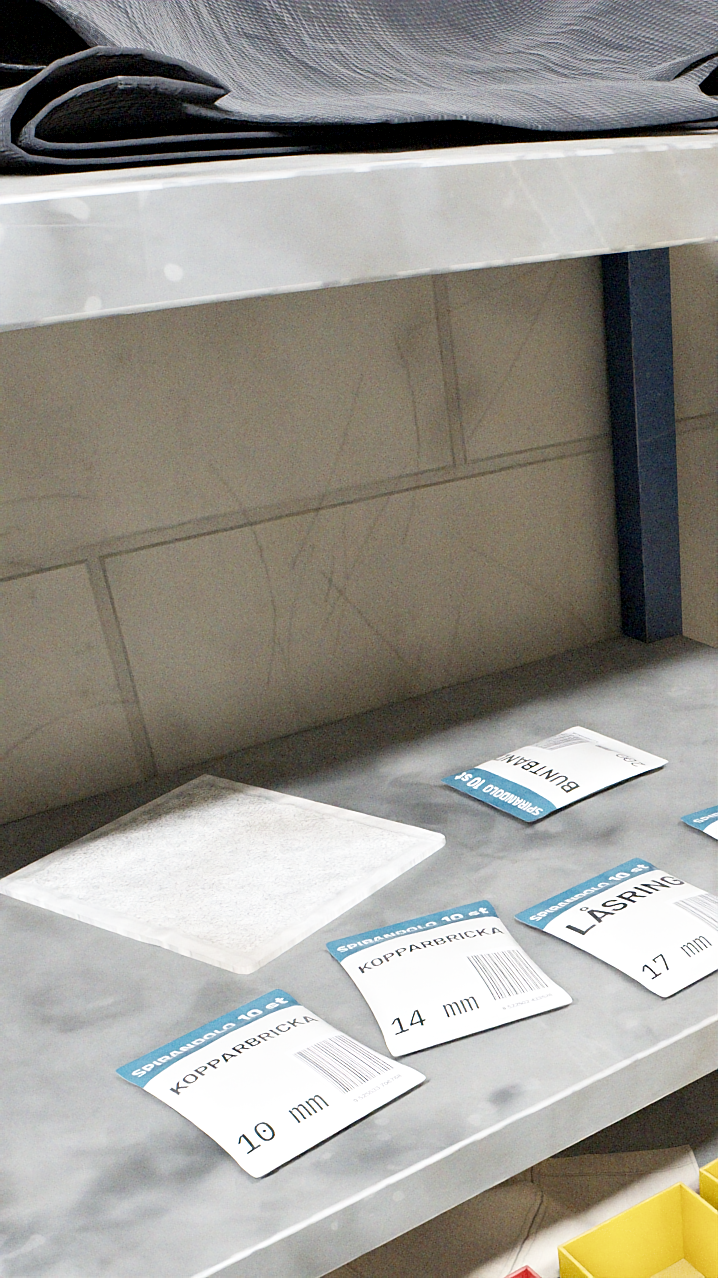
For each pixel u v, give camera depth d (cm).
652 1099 63.0
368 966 65.4
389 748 89.4
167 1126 57.7
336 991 65.9
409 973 64.4
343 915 71.8
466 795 83.3
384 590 92.1
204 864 76.0
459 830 79.5
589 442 97.4
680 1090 118.7
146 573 81.5
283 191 36.6
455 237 40.2
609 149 42.2
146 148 53.5
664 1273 100.4
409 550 92.0
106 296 34.9
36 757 81.9
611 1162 110.6
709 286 98.2
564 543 99.7
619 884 71.4
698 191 44.7
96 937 70.6
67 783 83.8
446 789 84.1
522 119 46.7
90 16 41.4
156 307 35.9
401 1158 55.7
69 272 34.1
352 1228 54.4
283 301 79.8
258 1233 52.3
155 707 85.3
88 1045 62.7
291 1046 59.7
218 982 66.8
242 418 81.2
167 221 35.1
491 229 40.8
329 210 37.6
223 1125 55.9
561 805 80.1
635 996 65.0
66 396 74.5
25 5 47.3
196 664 85.9
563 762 83.2
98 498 77.9
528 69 56.4
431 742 90.0
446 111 44.5
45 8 47.5
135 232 34.7
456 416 90.0
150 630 83.1
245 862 76.0
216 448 81.0
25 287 33.7
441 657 97.2
